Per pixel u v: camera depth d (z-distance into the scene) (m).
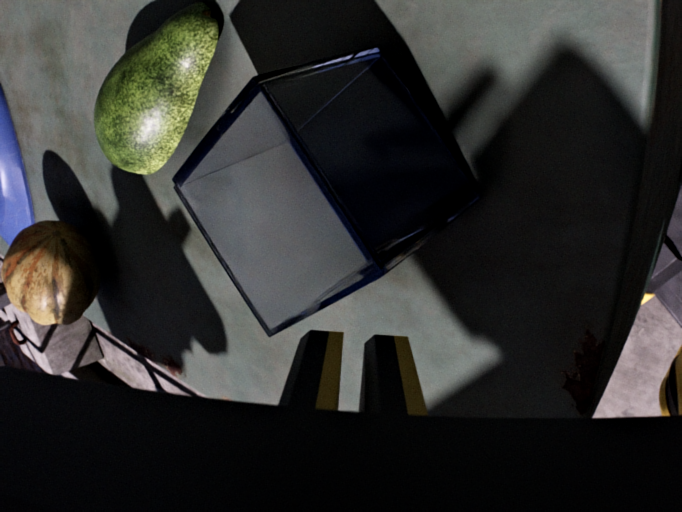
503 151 0.226
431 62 0.229
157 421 0.054
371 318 0.313
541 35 0.195
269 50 0.279
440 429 0.057
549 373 0.256
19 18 0.437
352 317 0.322
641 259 0.386
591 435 0.055
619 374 1.343
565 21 0.187
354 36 0.246
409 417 0.059
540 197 0.224
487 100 0.221
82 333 3.333
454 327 0.280
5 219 0.592
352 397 0.352
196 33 0.278
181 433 0.053
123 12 0.339
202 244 0.383
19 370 0.060
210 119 0.327
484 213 0.244
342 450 0.052
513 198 0.232
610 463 0.050
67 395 0.056
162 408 0.057
